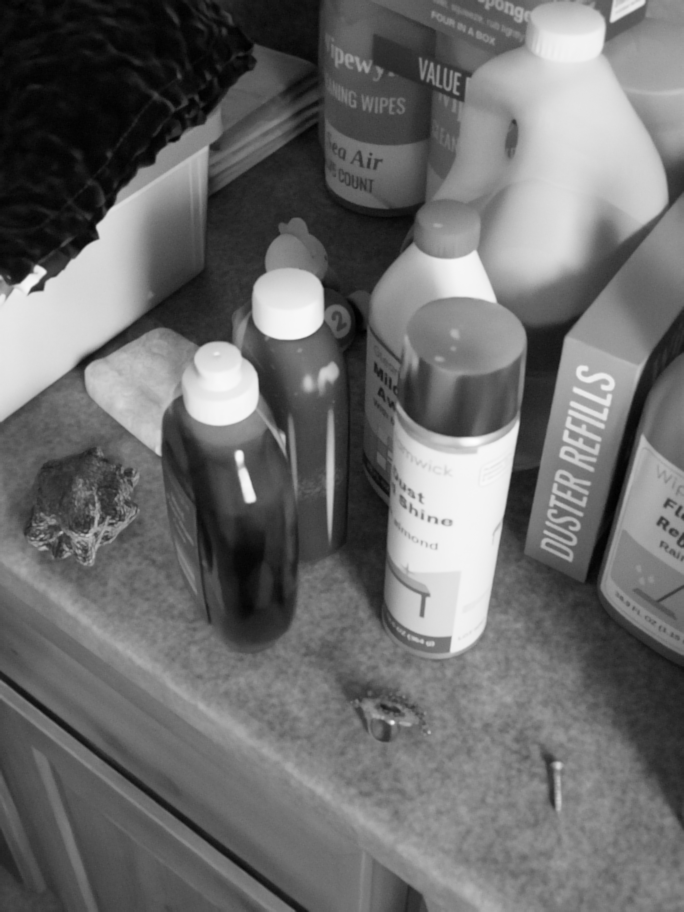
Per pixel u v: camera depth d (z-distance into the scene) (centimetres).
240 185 109.4
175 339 91.8
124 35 81.3
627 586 73.4
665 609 71.7
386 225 105.5
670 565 69.3
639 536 70.2
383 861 68.8
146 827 96.6
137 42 81.8
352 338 93.3
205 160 92.7
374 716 69.0
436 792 68.6
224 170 109.8
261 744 70.7
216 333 95.5
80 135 78.6
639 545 70.5
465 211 67.5
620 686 73.6
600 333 66.9
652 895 64.5
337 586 78.6
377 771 69.5
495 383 58.6
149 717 80.8
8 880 159.1
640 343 66.4
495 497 65.2
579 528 75.8
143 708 80.8
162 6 83.2
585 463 71.9
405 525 67.3
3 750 120.0
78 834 112.7
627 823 67.4
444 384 58.6
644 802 68.3
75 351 91.1
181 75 84.0
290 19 119.9
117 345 94.4
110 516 78.5
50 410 89.4
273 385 69.3
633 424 70.3
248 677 73.8
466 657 74.9
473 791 68.7
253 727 71.4
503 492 65.9
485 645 75.5
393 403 75.6
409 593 71.0
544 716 72.1
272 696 72.9
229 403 62.0
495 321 60.4
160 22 83.3
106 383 88.4
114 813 102.1
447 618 71.7
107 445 87.0
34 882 142.8
